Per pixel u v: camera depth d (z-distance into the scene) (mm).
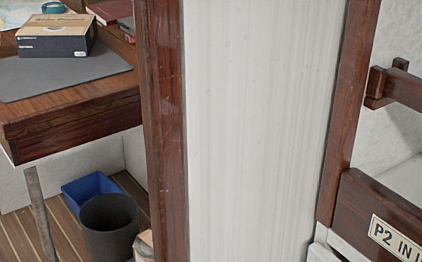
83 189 2181
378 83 521
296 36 479
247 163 524
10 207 2122
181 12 395
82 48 1523
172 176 468
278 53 476
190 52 414
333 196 599
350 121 543
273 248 631
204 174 492
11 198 2105
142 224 2074
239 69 455
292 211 618
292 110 527
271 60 474
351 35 498
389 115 593
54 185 2201
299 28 477
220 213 535
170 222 495
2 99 1312
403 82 511
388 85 527
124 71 1463
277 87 497
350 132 553
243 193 543
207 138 472
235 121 484
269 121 513
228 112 472
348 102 530
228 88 458
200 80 434
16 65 1491
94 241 1704
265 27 450
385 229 541
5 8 1940
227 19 421
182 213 500
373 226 554
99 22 1817
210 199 515
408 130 638
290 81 504
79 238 2003
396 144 637
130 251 1772
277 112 514
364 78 521
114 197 1849
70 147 1304
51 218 2101
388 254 551
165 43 395
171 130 441
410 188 620
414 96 504
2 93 1341
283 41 472
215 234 547
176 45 402
